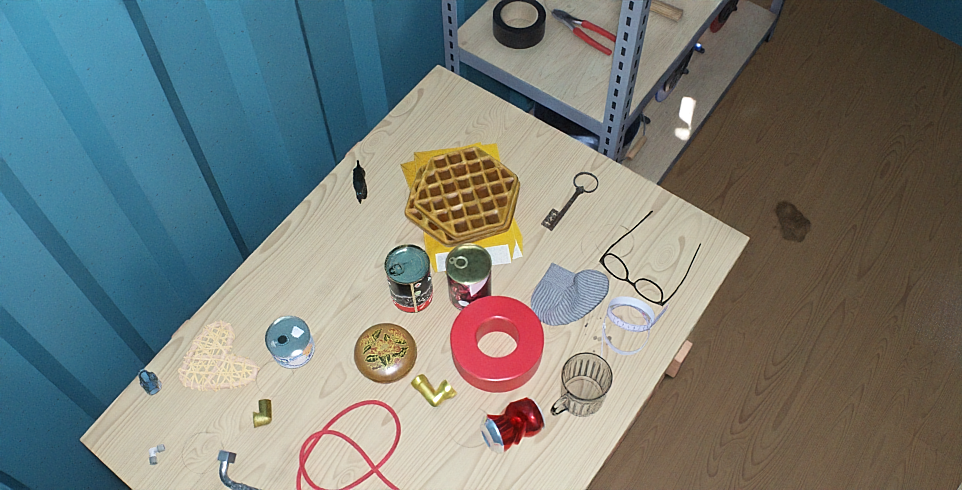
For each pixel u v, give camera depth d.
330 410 1.389
